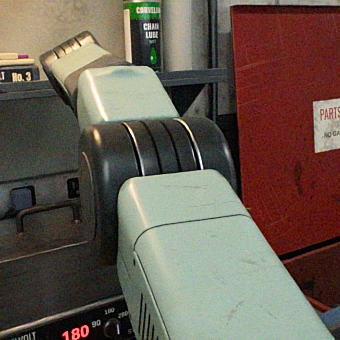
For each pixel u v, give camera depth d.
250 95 1.090
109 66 0.438
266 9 1.090
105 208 0.312
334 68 1.217
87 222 0.360
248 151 1.102
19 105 0.871
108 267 0.776
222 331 0.225
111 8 0.924
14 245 0.732
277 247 1.176
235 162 1.198
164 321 0.238
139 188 0.305
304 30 1.154
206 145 0.338
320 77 1.195
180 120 0.360
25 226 0.807
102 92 0.398
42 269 0.719
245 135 1.094
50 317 0.739
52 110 0.904
